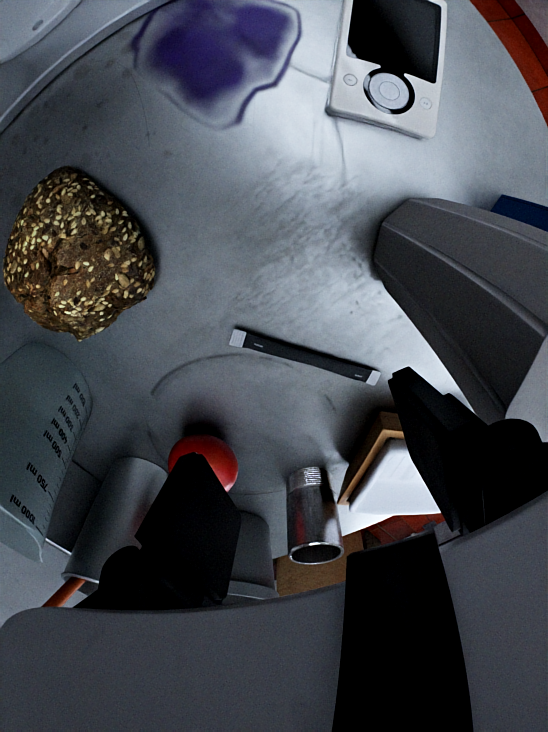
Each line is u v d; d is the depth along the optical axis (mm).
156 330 209
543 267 58
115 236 148
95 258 146
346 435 269
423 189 153
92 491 297
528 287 60
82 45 79
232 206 163
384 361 225
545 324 52
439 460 56
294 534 243
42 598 186
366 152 143
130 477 264
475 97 110
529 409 64
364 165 148
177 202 160
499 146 128
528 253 64
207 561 73
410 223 130
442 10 66
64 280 145
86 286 154
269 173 152
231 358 223
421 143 136
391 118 119
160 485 279
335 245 177
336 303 199
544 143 117
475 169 141
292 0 81
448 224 104
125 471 269
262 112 130
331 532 237
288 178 154
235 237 174
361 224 169
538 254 61
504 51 80
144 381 234
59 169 124
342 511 344
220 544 83
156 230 169
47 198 122
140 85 113
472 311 81
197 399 244
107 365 225
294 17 90
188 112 127
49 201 123
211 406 249
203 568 70
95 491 301
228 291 194
